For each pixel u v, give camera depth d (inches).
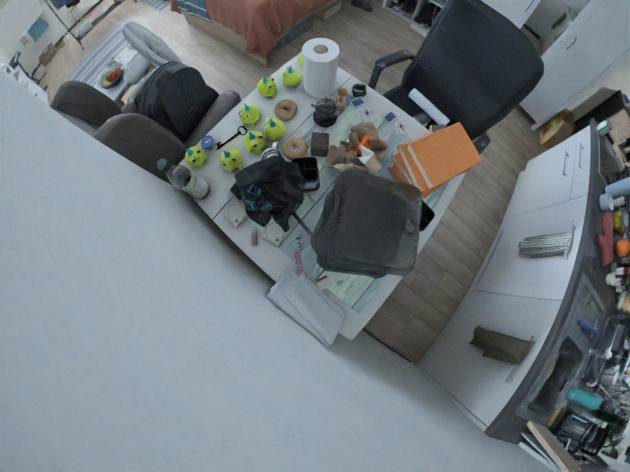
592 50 31.43
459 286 54.52
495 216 60.45
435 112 41.89
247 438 5.16
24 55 66.32
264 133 32.10
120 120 22.55
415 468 6.58
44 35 74.77
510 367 22.92
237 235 29.47
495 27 25.71
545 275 29.67
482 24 27.33
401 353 49.31
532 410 15.27
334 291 27.73
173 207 24.36
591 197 25.97
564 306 20.73
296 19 64.74
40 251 4.31
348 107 35.43
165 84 30.49
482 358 30.11
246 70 73.20
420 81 42.94
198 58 75.39
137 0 95.38
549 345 18.72
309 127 34.24
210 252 22.70
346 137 33.88
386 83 72.78
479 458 8.63
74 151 11.24
